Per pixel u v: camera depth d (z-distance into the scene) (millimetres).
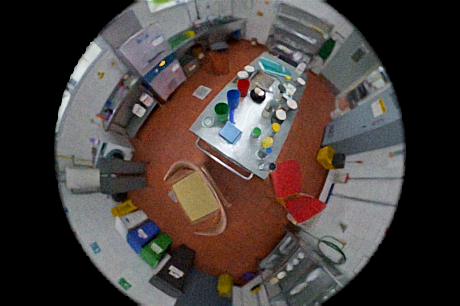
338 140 1080
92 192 734
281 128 712
